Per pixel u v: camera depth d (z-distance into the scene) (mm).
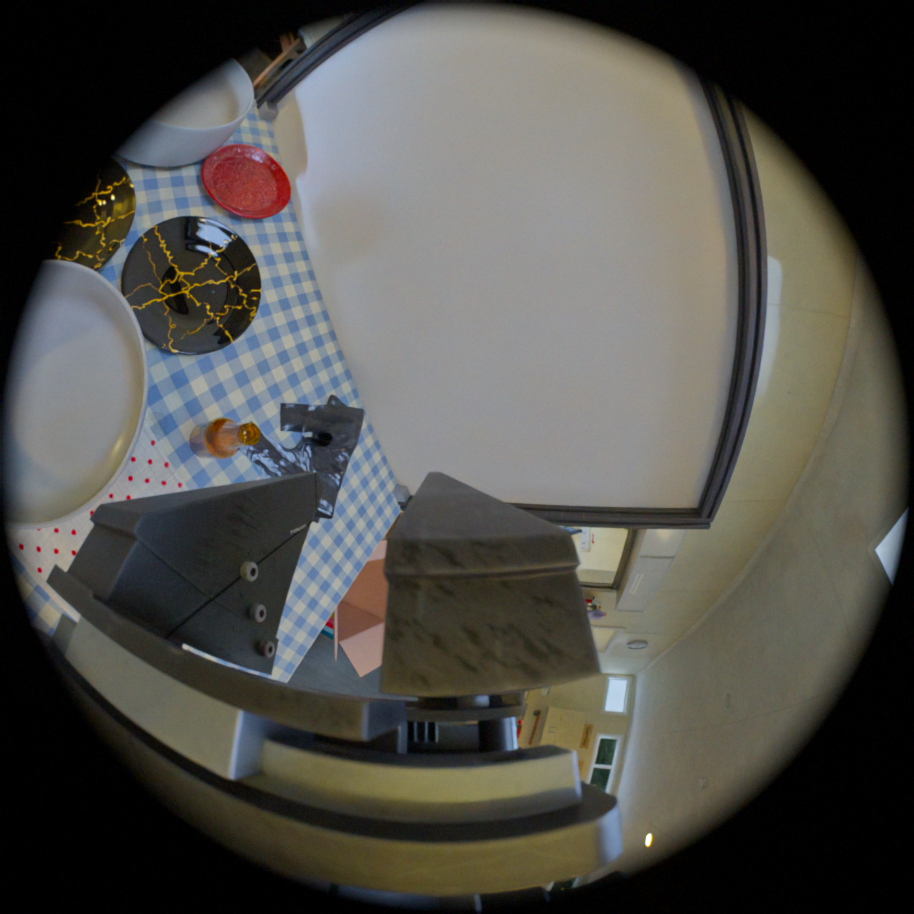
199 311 321
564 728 3207
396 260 474
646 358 418
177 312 285
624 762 2443
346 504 684
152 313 242
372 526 772
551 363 498
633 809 1349
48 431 114
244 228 357
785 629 794
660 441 492
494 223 378
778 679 666
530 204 338
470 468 732
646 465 535
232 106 168
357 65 193
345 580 665
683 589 1867
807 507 848
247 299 392
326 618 592
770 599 1047
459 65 185
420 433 724
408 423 718
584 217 322
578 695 3833
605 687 3763
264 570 74
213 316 347
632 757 2285
